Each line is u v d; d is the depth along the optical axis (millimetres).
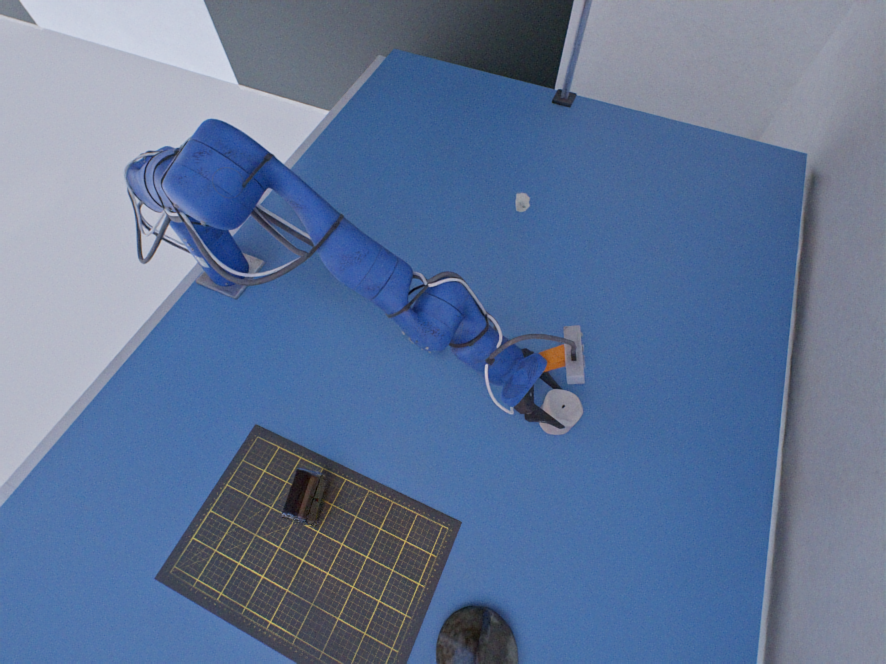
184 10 2635
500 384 731
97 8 2916
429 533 822
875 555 644
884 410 725
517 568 796
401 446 901
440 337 615
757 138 1916
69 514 848
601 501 847
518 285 1082
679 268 1100
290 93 2821
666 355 989
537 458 887
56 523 841
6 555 816
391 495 854
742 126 1902
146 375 982
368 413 935
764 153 1288
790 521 841
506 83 1458
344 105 1419
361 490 859
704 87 1843
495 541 817
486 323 673
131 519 842
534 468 877
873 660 589
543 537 819
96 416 939
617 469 875
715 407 932
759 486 856
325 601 773
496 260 1119
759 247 1128
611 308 1048
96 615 770
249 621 761
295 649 741
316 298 1072
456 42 2121
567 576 789
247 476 874
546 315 1042
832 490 769
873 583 630
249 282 566
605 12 1775
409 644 742
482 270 1105
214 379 976
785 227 1157
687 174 1252
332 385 965
